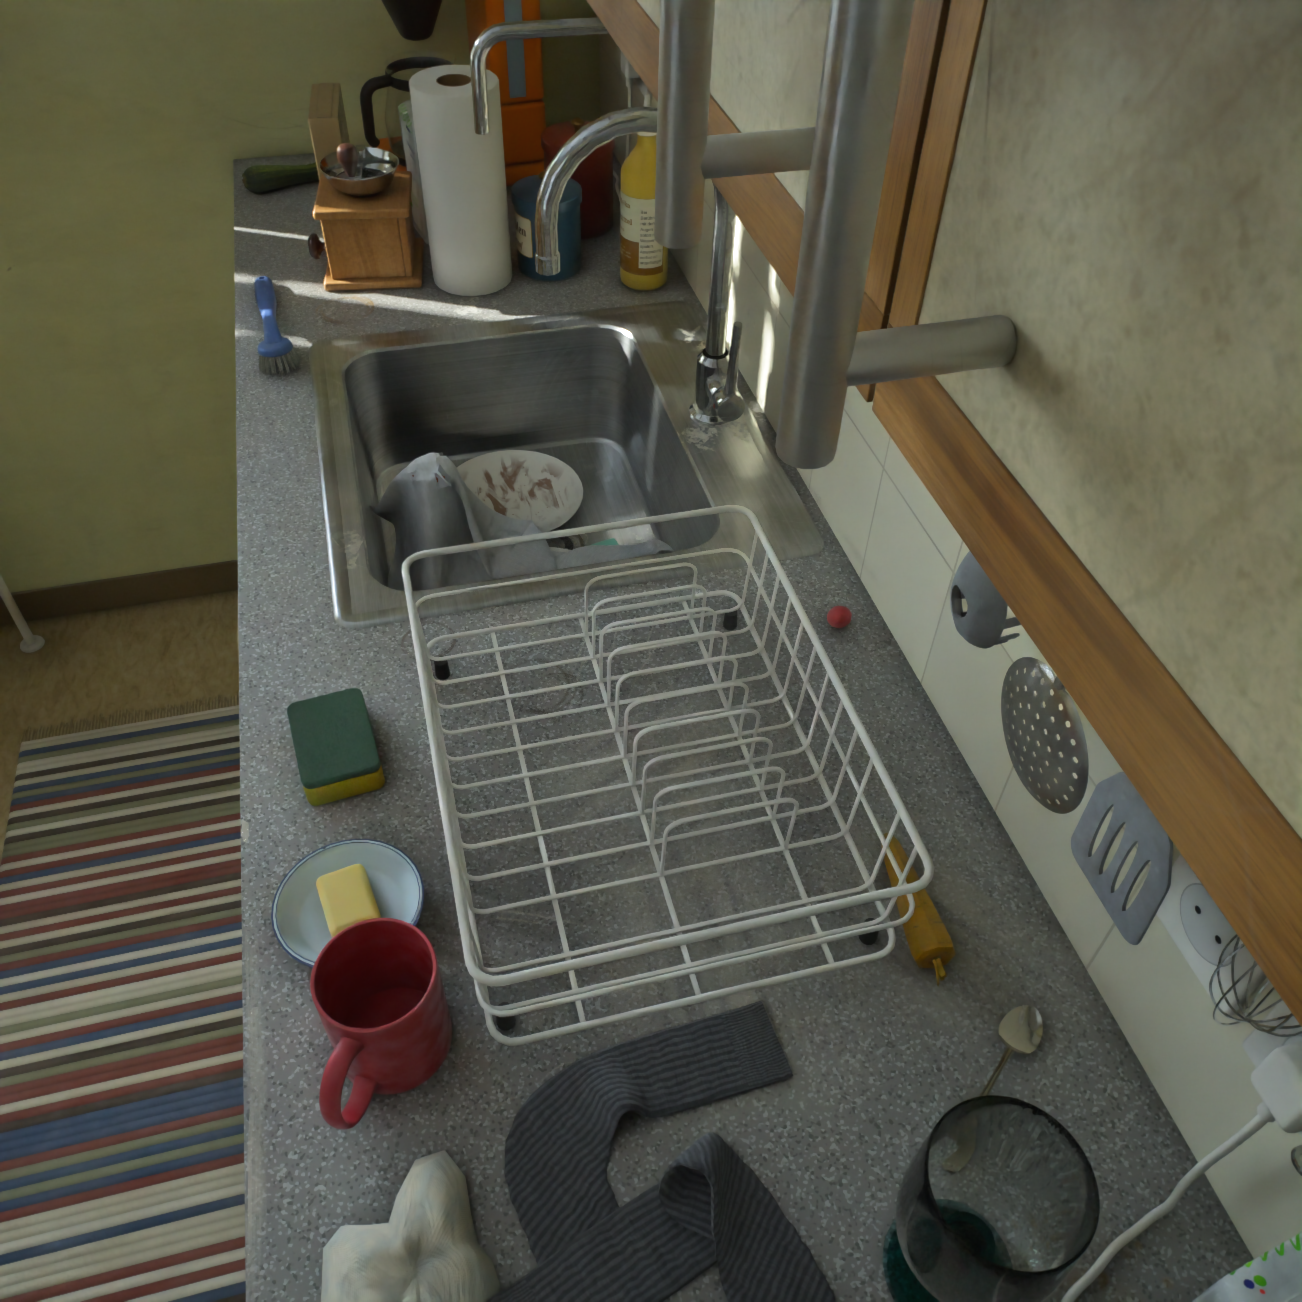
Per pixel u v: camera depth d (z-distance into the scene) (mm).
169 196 1834
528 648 1064
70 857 1942
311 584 1119
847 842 892
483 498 1485
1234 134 150
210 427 2146
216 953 1822
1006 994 827
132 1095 1659
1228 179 152
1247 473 158
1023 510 215
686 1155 698
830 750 985
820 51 271
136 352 2005
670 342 1450
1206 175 156
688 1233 704
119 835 1976
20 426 2047
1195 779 179
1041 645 217
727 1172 721
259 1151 737
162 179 1813
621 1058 782
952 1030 807
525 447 1570
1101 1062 793
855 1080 780
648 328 1474
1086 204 183
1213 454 164
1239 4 145
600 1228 702
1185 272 163
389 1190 722
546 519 1450
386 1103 761
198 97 1743
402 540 1355
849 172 175
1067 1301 681
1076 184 184
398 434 1508
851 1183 732
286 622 1081
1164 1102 772
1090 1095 776
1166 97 161
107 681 2236
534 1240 700
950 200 224
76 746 2113
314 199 1723
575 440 1583
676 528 1364
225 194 1854
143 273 1910
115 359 2004
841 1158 743
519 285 1550
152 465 2171
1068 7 179
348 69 1769
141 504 2226
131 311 1951
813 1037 801
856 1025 808
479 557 1370
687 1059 783
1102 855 671
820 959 844
